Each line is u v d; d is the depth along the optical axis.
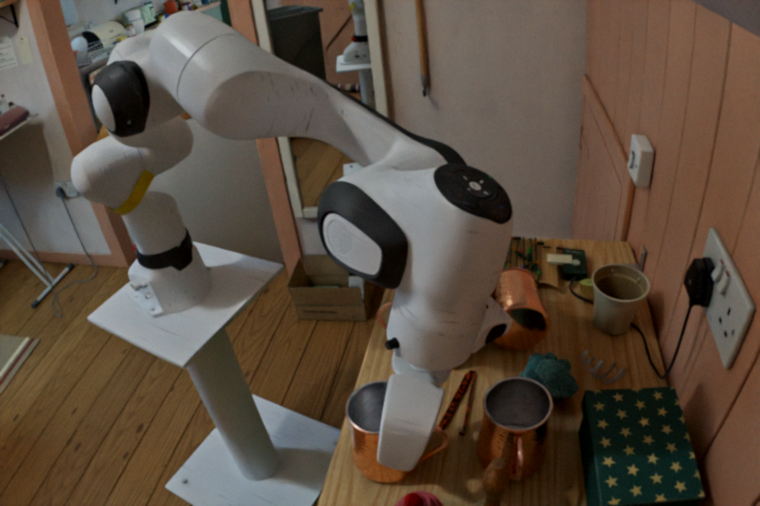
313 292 1.970
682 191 0.684
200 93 0.518
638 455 0.522
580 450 0.629
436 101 1.735
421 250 0.430
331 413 1.678
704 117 0.583
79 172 0.839
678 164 0.699
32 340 2.095
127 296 1.127
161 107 0.628
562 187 1.819
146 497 1.436
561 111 1.658
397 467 0.498
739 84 0.469
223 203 2.155
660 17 0.730
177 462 1.547
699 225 0.616
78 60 3.250
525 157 1.785
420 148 0.538
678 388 0.659
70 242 2.539
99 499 1.425
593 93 1.369
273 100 0.537
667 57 0.720
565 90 1.613
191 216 2.129
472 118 1.744
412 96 1.742
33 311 2.292
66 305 2.307
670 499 0.469
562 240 1.015
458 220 0.402
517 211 1.916
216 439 1.604
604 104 1.272
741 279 0.474
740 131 0.477
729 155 0.512
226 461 1.531
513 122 1.720
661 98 0.770
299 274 2.107
